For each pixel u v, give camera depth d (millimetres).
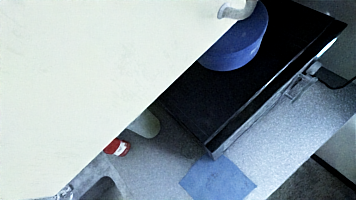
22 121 156
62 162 231
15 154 175
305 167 1368
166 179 770
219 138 479
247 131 730
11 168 184
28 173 205
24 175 203
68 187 826
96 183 873
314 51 474
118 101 221
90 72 166
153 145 835
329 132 646
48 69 140
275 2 549
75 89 168
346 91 668
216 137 482
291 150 664
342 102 661
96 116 213
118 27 154
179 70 262
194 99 533
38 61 131
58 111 173
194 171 741
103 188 958
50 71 142
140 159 834
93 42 149
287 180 1378
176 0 174
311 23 496
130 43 173
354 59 610
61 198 822
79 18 129
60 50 136
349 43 586
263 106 492
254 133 720
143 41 182
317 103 685
